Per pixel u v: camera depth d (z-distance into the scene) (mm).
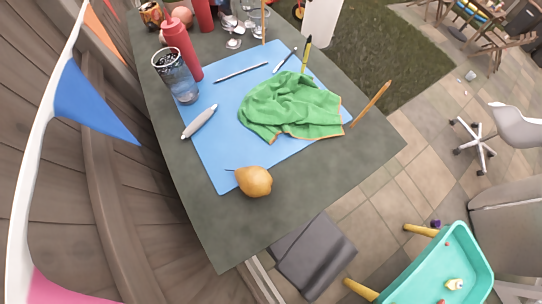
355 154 414
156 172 559
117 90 538
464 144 1361
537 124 715
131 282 206
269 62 512
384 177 1325
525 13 2273
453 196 1274
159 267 316
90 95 213
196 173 383
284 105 437
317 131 424
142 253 267
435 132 1511
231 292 548
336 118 438
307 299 920
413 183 1312
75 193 215
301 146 413
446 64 1944
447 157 1414
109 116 247
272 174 389
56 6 252
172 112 440
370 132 439
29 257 63
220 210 356
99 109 225
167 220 459
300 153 410
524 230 725
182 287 340
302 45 554
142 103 655
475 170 1374
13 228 61
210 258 320
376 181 1311
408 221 1196
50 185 175
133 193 376
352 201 1249
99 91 377
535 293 585
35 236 125
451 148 1453
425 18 2335
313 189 380
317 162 404
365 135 435
